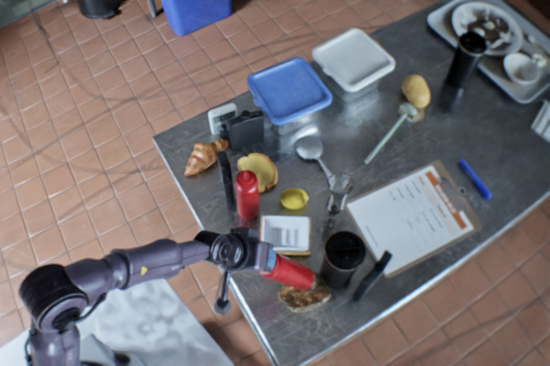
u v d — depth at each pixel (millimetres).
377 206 1193
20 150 2638
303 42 2749
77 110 2728
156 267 668
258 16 2921
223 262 800
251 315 1104
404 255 1110
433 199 1174
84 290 573
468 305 1807
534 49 1383
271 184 1262
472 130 1267
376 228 1162
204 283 2074
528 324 1699
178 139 1410
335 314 1069
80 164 2521
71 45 3039
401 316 1843
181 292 2068
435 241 1113
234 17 2945
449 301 1833
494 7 1483
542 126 1218
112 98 2735
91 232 2295
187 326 1107
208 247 761
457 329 1762
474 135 1257
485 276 1856
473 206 1146
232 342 1914
